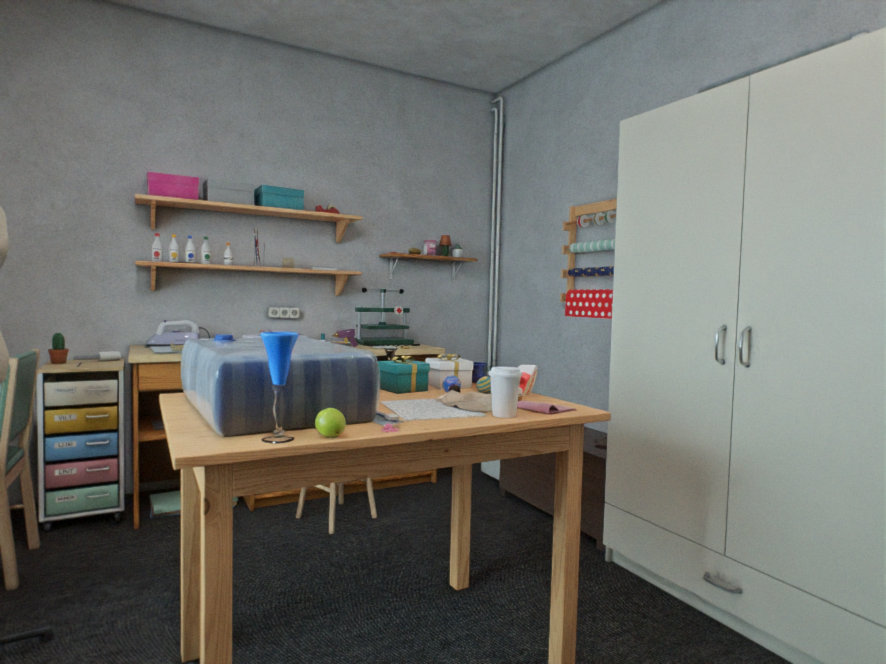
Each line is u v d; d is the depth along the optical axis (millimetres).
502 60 3742
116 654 1833
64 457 2756
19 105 2949
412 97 4023
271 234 3606
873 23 2125
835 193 1712
